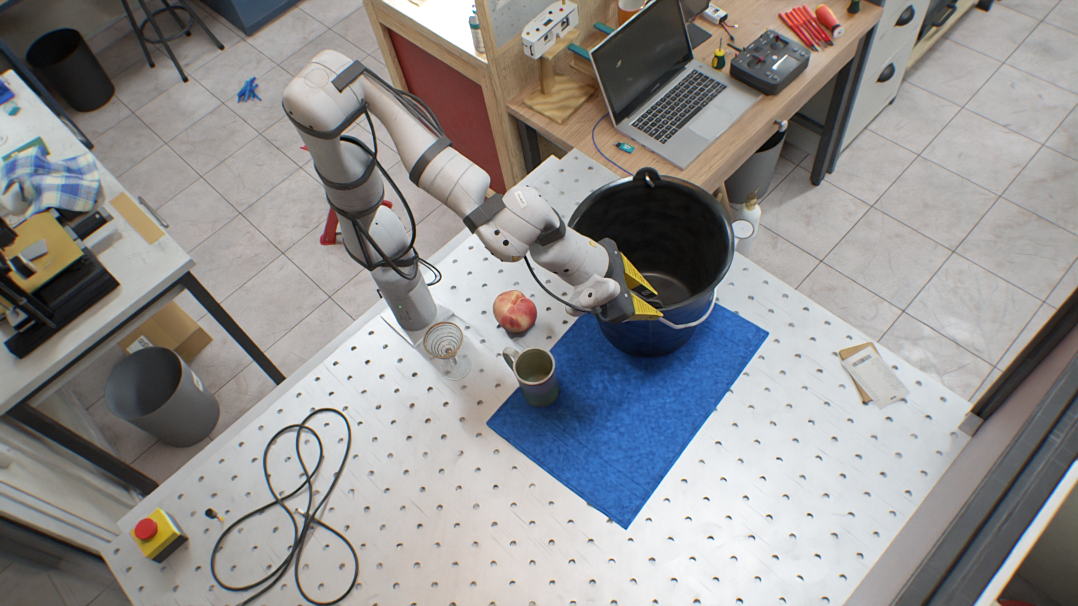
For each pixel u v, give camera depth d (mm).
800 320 1569
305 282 2830
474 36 2035
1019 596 1993
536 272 1713
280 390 1639
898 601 406
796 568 1320
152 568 1464
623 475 1441
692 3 2070
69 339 1894
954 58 3011
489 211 1020
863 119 2725
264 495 1514
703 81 2065
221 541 1475
